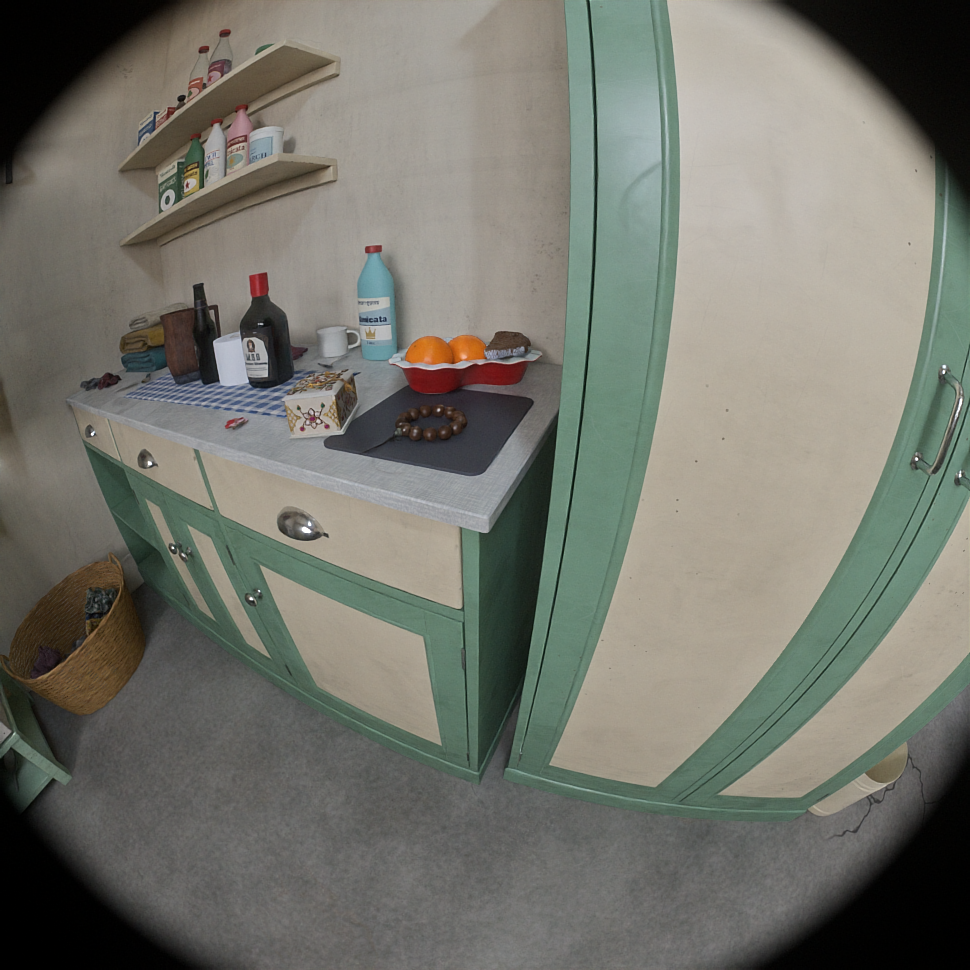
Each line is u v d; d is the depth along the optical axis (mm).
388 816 761
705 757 546
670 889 530
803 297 235
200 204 804
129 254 1005
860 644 332
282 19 531
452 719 682
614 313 309
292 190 818
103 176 737
